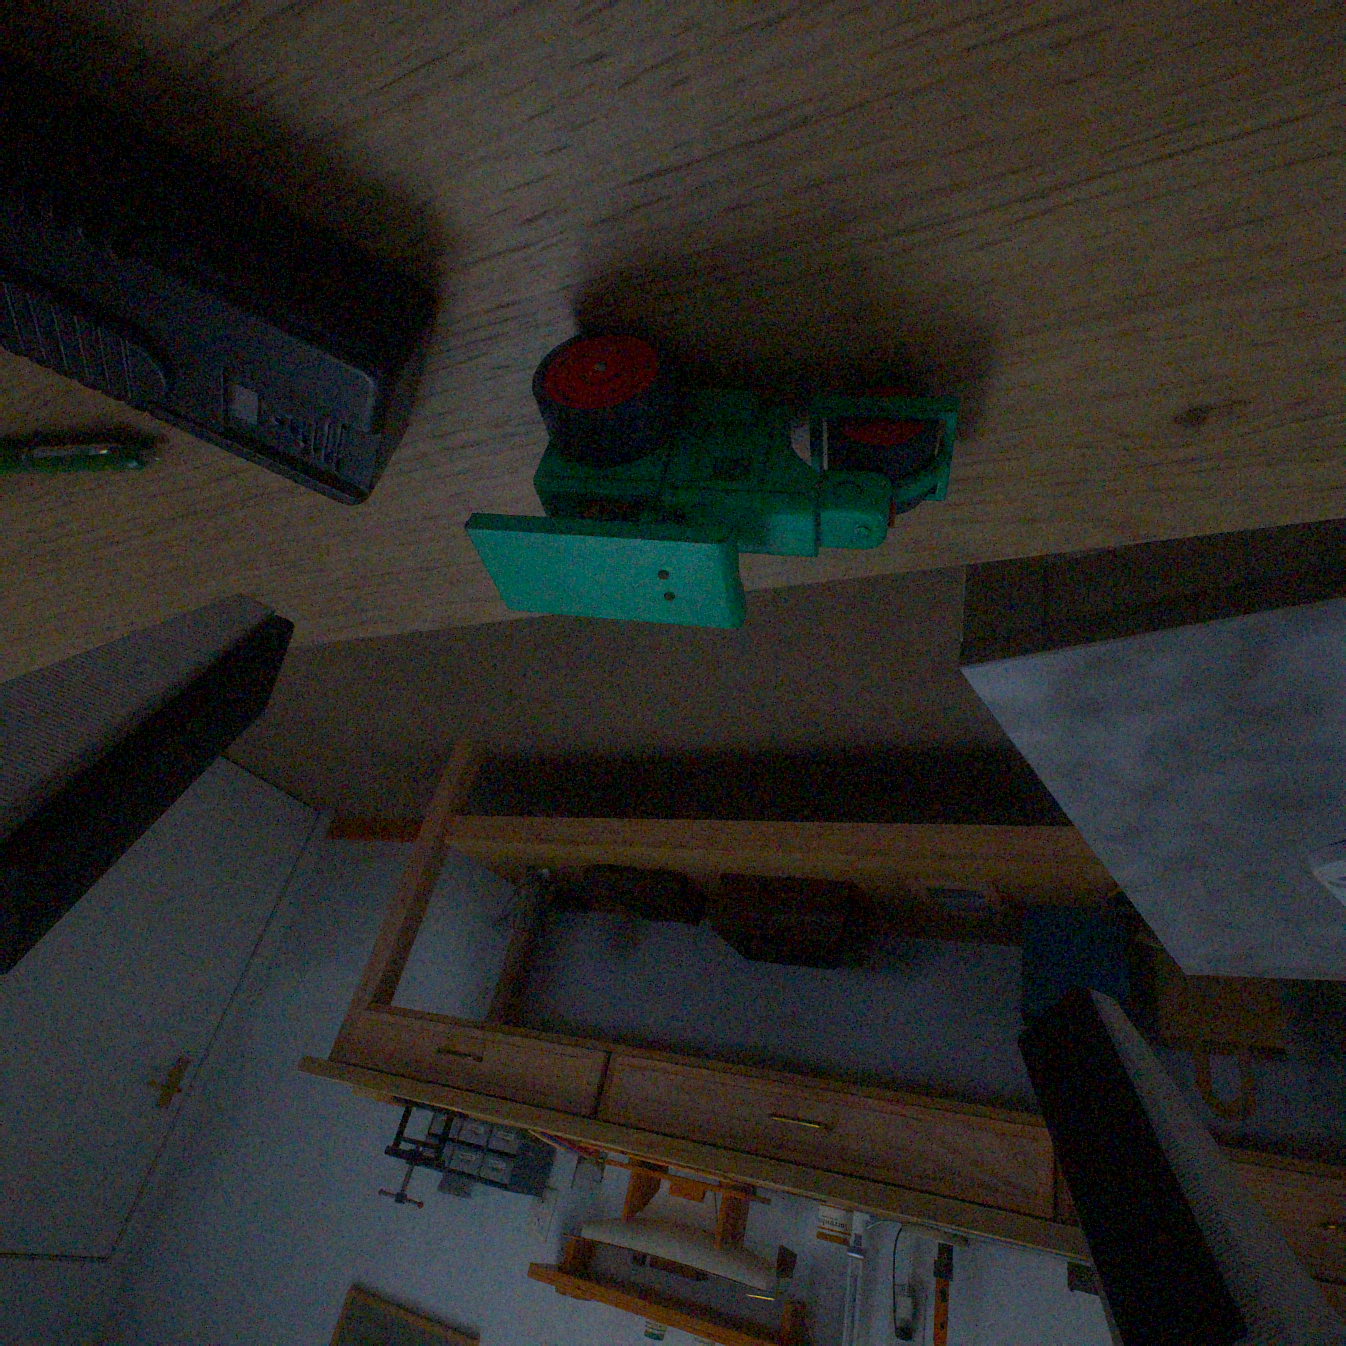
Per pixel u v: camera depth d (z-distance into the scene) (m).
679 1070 1.550
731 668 1.749
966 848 1.600
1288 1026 1.695
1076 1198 0.077
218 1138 2.697
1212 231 0.162
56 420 0.289
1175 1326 0.065
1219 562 0.313
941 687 1.646
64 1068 2.451
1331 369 0.181
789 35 0.150
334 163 0.188
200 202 0.189
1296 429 0.194
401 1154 1.802
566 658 1.858
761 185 0.173
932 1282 1.711
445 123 0.175
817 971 2.166
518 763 2.433
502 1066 1.709
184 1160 2.707
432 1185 2.293
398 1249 2.233
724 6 0.148
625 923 2.491
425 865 2.152
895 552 0.257
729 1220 1.721
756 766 2.119
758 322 0.200
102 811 0.051
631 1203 1.801
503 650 1.888
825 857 1.726
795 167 0.168
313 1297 2.261
